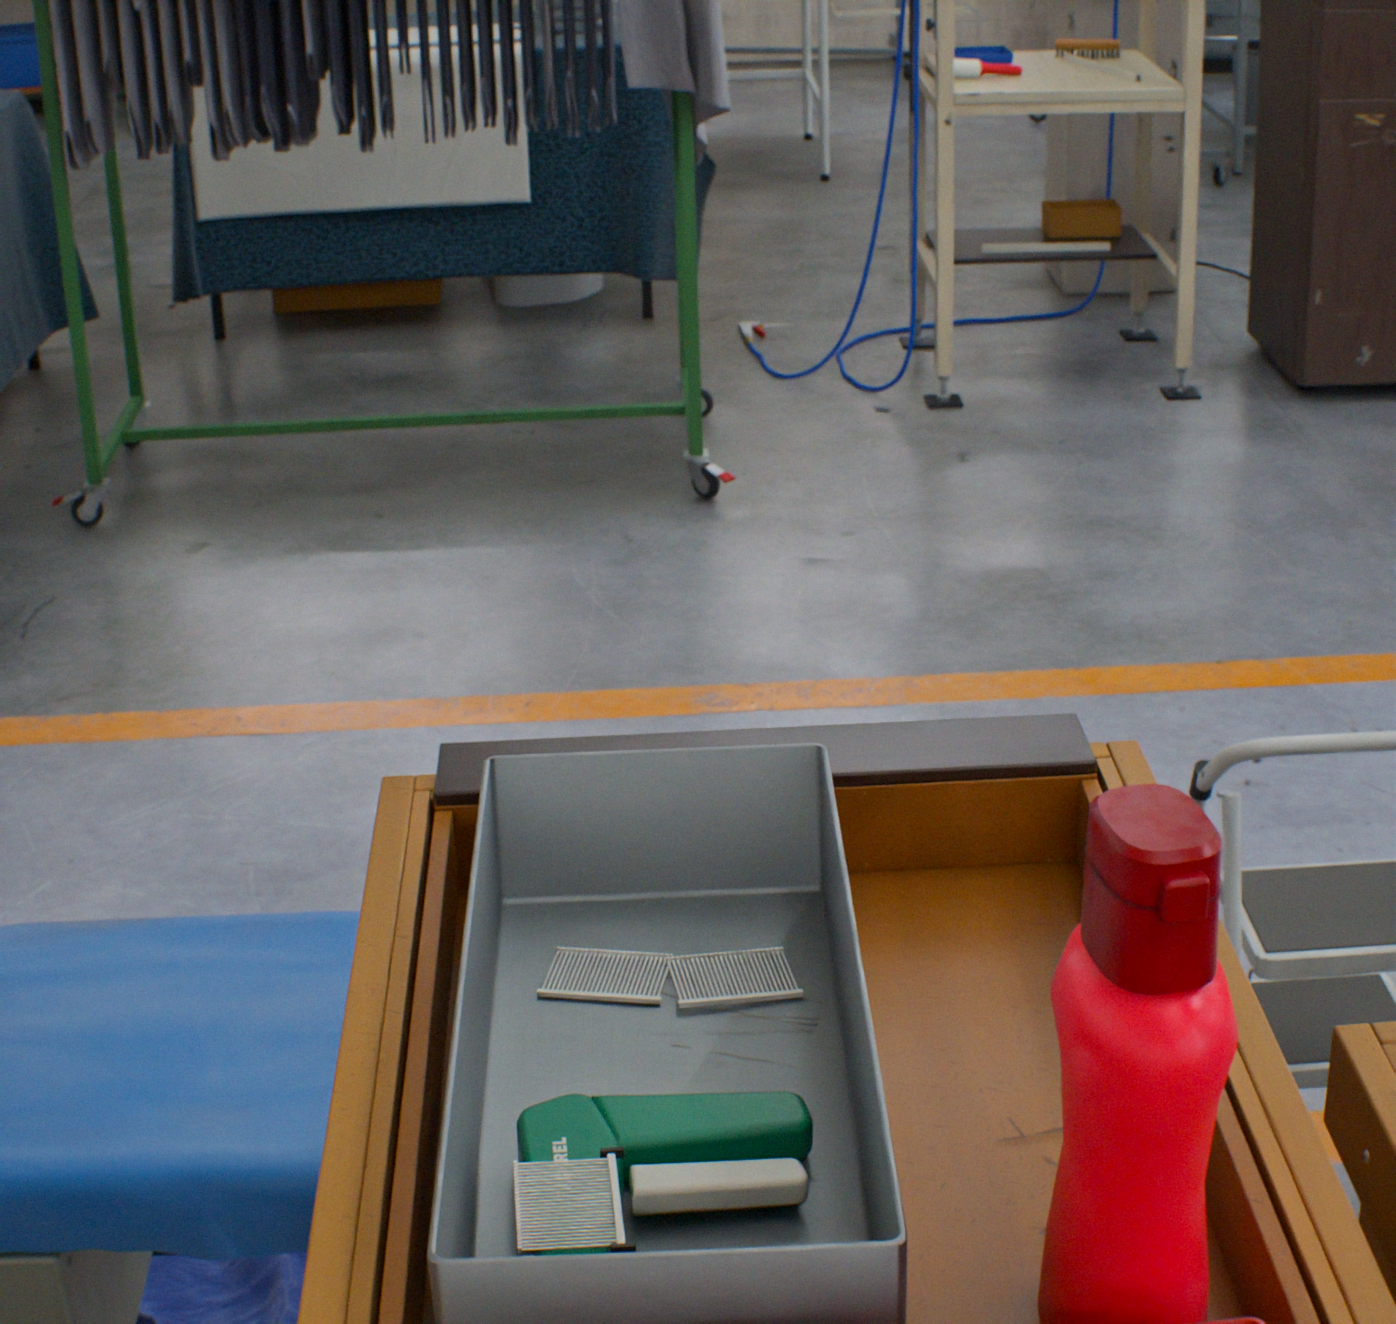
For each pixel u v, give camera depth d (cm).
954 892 123.2
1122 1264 85.4
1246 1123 95.9
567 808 120.8
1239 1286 92.8
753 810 121.2
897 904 122.2
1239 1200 92.5
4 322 615.2
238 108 505.0
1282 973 281.3
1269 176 624.6
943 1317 92.8
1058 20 686.4
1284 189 611.1
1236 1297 93.1
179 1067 187.7
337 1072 100.6
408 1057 101.9
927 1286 94.6
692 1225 98.1
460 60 495.9
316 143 660.1
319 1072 186.8
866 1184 99.3
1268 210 627.8
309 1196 175.9
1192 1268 85.8
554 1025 112.2
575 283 709.6
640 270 666.8
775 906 121.8
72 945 205.1
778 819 121.5
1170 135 685.7
